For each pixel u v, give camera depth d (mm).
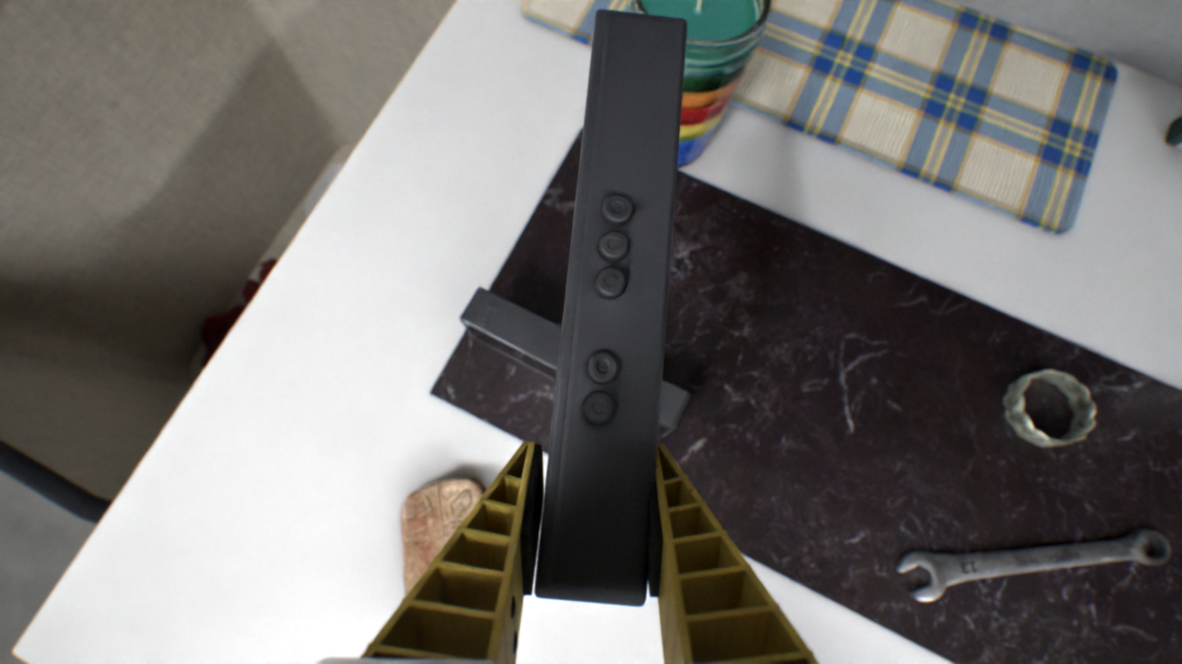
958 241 452
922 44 495
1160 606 382
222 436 414
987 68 489
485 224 456
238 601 385
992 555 385
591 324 142
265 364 427
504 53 498
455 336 433
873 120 476
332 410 418
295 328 434
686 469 405
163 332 1134
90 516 525
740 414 415
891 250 450
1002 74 487
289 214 1305
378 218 458
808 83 485
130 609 384
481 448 411
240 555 393
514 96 487
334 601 385
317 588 387
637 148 152
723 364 424
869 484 402
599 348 141
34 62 769
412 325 435
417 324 435
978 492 401
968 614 381
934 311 435
